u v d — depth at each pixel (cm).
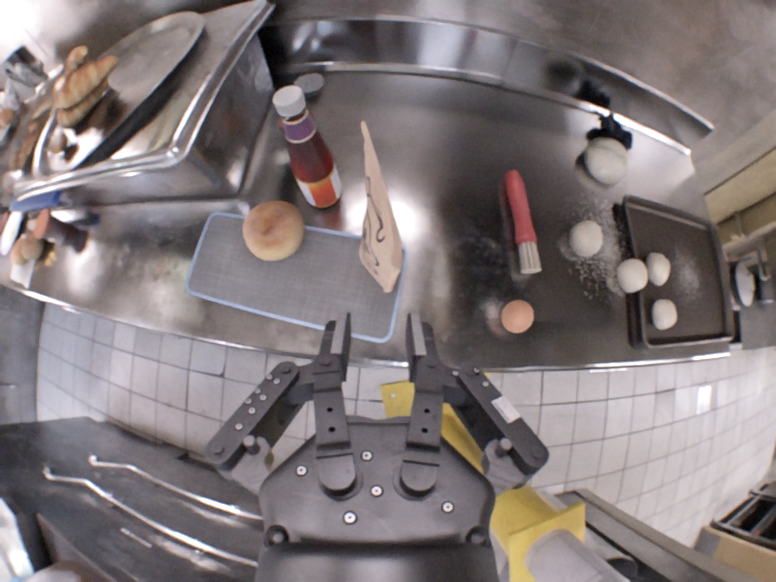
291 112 25.4
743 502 79.9
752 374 112.5
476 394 11.6
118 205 46.2
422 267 42.3
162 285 41.9
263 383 11.8
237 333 40.1
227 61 29.3
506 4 34.8
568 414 118.0
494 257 42.6
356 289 41.1
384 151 47.2
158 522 54.2
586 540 55.8
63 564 20.0
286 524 6.9
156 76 28.2
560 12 32.8
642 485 104.0
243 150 44.1
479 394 11.6
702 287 40.9
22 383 101.6
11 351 94.9
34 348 119.0
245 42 31.4
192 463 107.2
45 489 36.2
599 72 41.1
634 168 47.6
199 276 41.7
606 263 42.3
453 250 42.9
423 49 47.1
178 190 41.3
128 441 98.4
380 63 51.6
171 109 26.0
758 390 107.8
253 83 41.5
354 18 41.0
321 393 11.0
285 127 28.0
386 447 9.6
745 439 98.9
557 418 117.8
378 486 8.3
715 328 38.6
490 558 5.3
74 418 91.9
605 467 109.5
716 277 41.4
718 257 41.9
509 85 51.3
